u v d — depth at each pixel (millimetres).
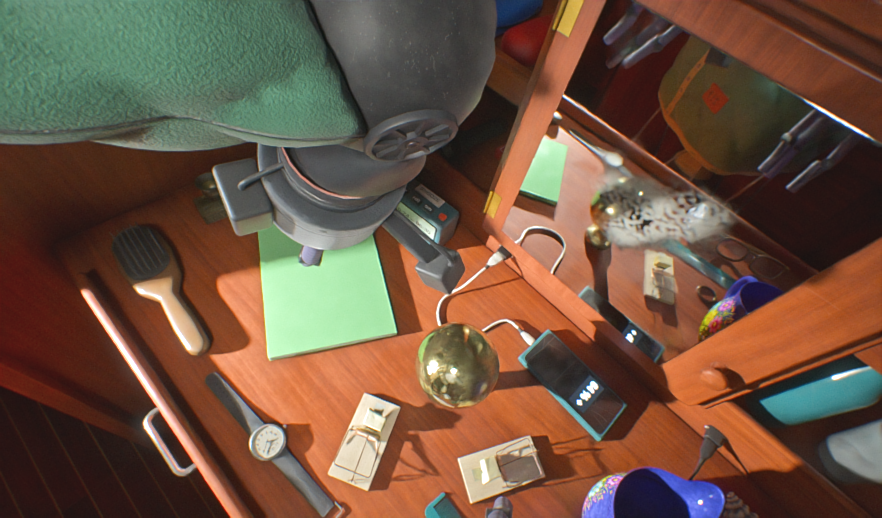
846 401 460
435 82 119
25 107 76
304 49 100
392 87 116
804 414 504
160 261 559
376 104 119
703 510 418
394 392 547
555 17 412
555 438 550
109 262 576
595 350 632
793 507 539
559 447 545
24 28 70
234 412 499
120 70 79
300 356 551
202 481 1127
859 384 447
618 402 582
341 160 166
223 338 547
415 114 123
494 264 652
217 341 544
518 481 507
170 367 517
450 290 278
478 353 452
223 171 217
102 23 73
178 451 1154
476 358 449
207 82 88
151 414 579
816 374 479
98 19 72
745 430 527
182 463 1141
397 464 501
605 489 444
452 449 521
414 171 174
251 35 87
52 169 517
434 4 109
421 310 618
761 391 545
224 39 84
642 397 603
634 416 585
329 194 201
